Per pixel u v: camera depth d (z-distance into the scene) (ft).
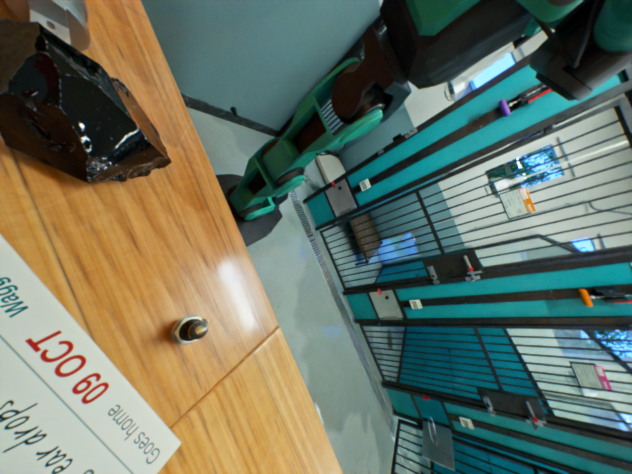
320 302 4.972
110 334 0.290
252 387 0.423
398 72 1.288
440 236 8.095
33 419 0.220
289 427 0.459
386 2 1.101
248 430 0.390
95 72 0.273
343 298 5.920
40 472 0.213
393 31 1.153
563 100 2.622
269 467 0.397
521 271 3.300
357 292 5.521
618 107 2.392
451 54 1.046
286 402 0.474
